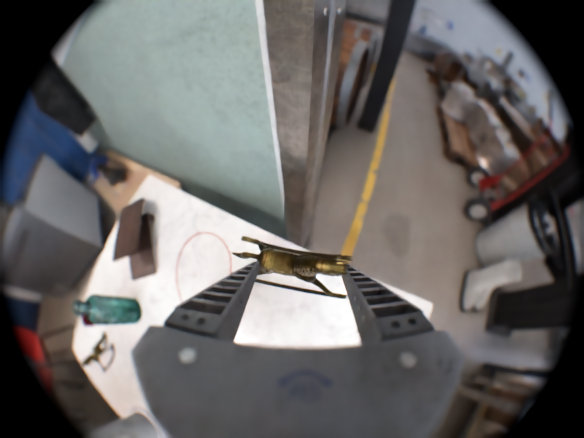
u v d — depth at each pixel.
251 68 0.170
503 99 1.033
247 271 0.131
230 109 0.250
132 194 0.734
